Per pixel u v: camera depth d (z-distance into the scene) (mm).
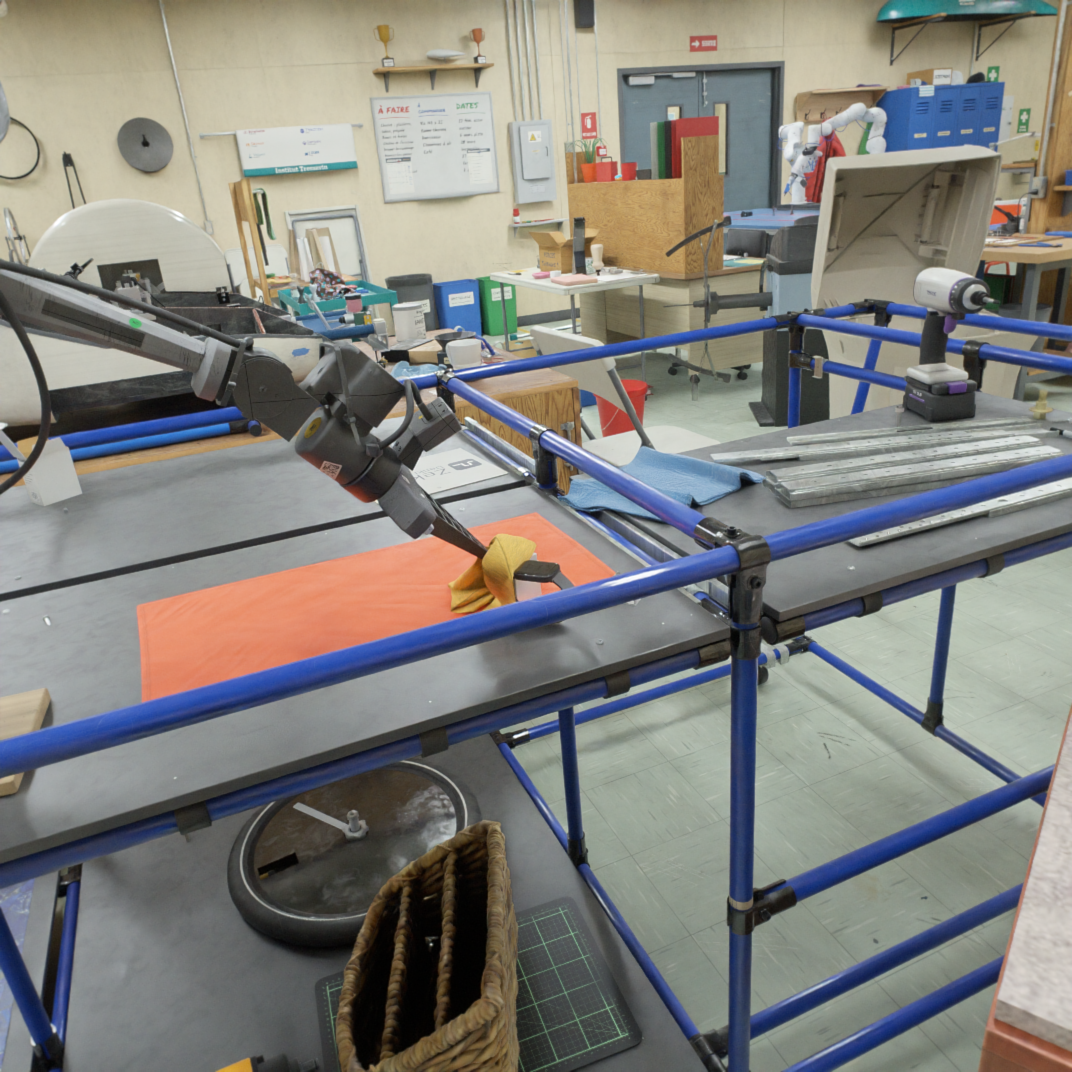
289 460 1527
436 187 7390
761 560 851
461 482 1334
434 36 7010
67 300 658
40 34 6019
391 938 1386
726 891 1693
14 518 1355
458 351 2356
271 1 6491
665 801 1945
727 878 1723
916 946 1385
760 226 5575
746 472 1209
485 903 1408
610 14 7503
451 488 1315
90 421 2333
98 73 6225
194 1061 1283
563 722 1486
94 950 1490
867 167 2799
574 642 860
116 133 6380
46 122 6194
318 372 759
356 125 6934
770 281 4464
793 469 1198
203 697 678
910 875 1692
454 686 803
